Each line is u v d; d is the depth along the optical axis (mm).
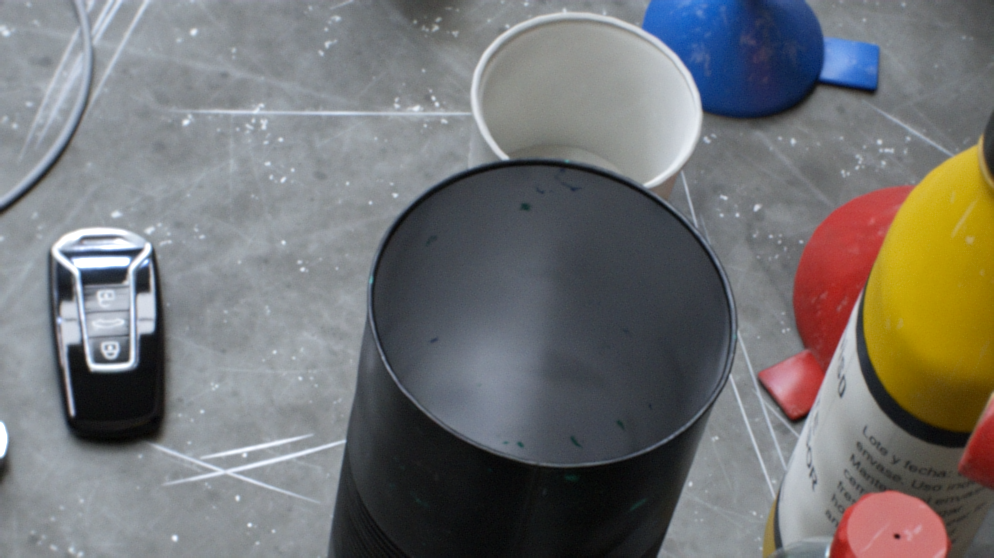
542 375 900
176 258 1014
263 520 963
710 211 1061
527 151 1059
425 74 1075
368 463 811
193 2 1077
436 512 793
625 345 866
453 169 1053
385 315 830
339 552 869
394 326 845
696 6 1085
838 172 1080
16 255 1005
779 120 1089
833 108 1096
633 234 825
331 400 992
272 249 1022
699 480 997
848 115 1095
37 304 995
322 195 1038
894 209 1043
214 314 1004
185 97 1052
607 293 853
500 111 1030
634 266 836
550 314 872
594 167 810
